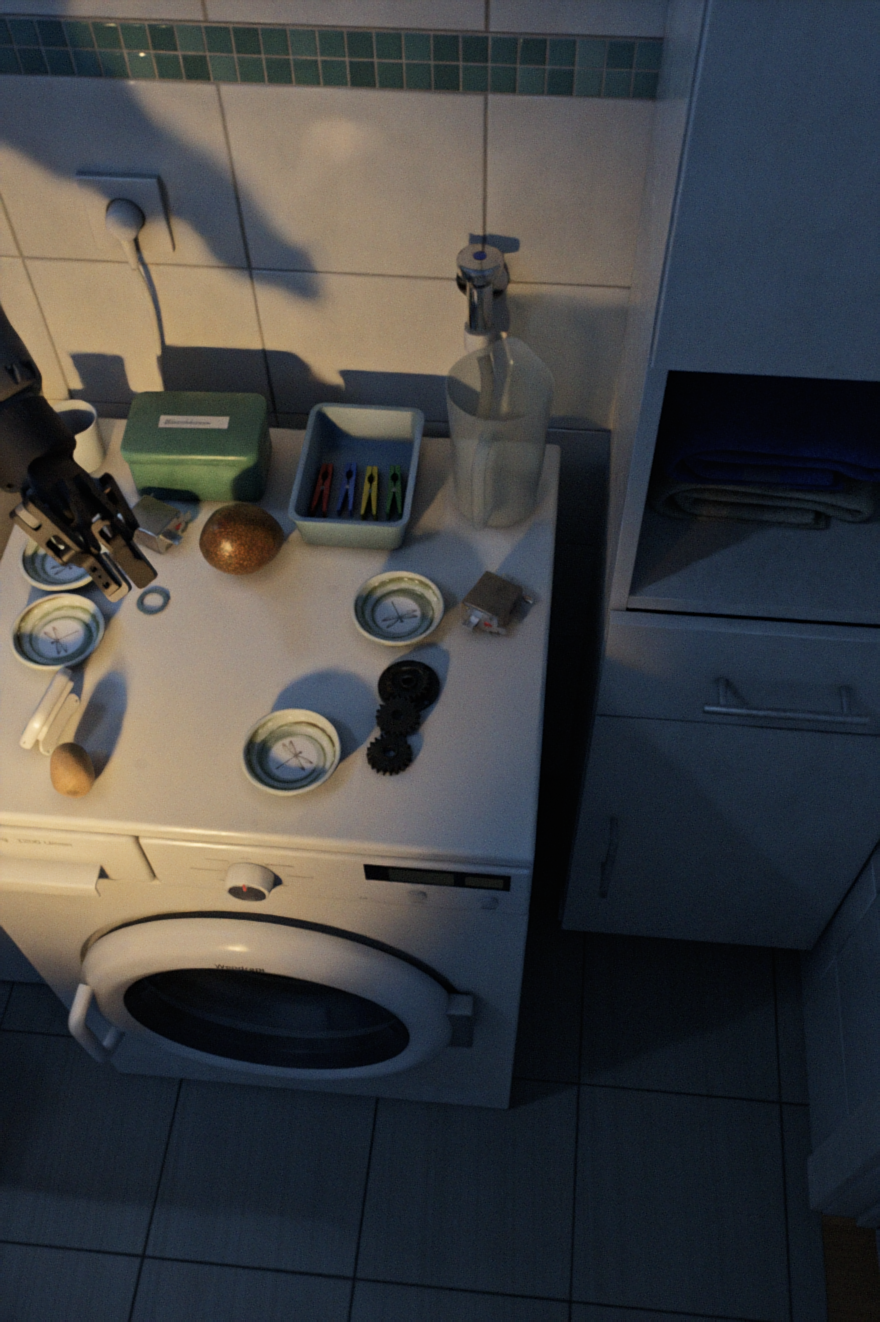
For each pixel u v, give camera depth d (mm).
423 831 1120
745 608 1215
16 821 1142
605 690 1323
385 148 1173
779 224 837
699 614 1339
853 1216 1724
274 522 1266
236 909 1271
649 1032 1884
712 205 830
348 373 1413
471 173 1186
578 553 1635
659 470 1260
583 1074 1850
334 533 1282
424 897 1181
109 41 1112
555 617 1756
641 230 1161
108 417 1510
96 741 1179
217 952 1269
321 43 1094
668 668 1278
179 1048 1556
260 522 1242
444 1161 1784
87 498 1026
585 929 1860
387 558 1299
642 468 1069
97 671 1224
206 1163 1788
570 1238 1724
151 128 1180
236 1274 1706
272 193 1226
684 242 856
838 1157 1614
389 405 1448
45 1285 1701
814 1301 1675
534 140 1152
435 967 1353
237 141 1182
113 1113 1829
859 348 916
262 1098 1838
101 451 1368
